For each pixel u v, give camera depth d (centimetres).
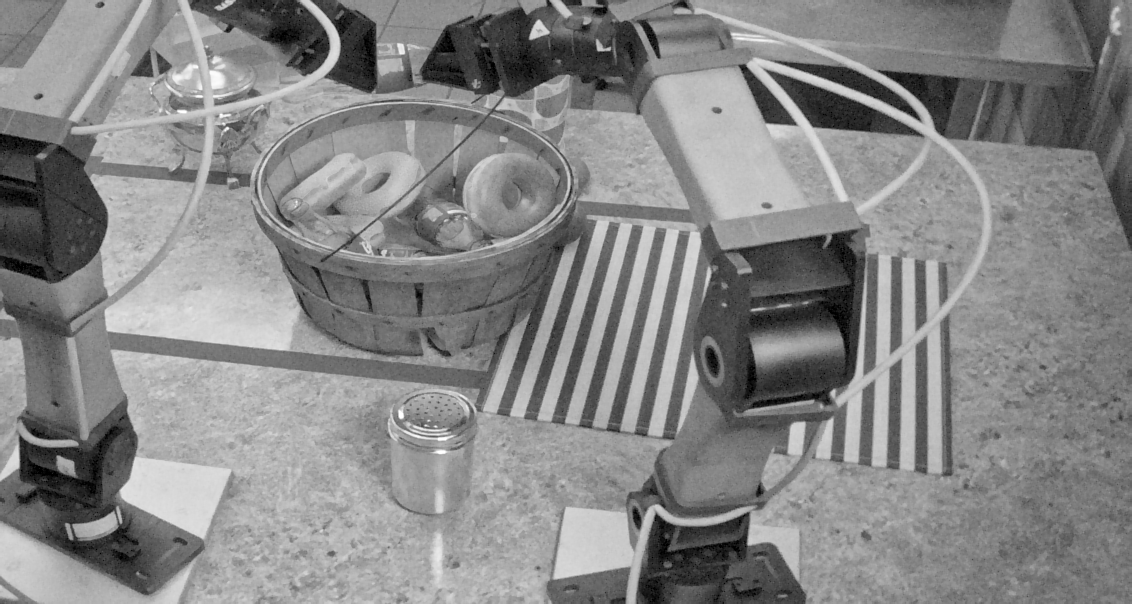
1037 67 173.6
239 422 135.3
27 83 98.5
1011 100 238.9
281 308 149.6
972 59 175.1
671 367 139.8
